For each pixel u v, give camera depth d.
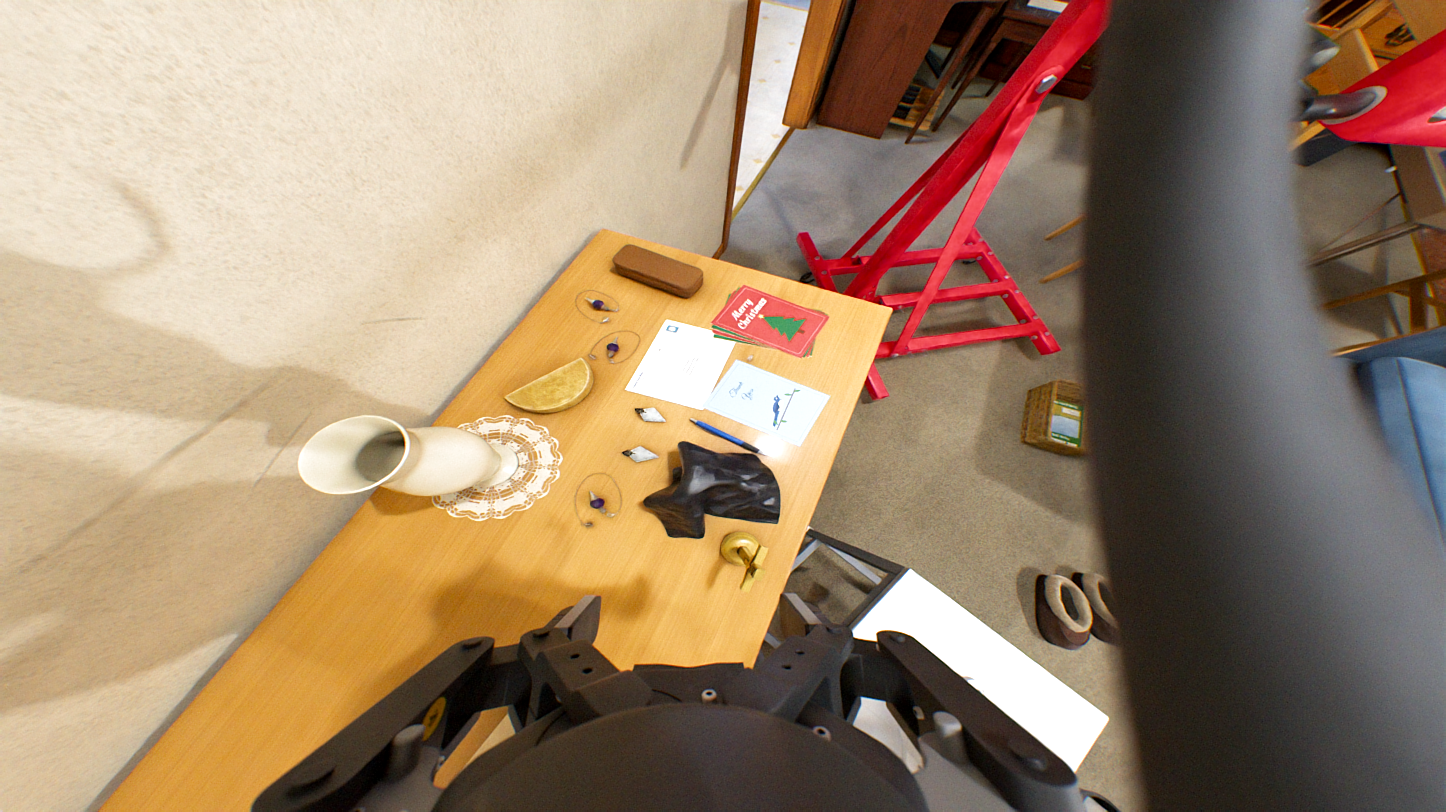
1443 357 0.799
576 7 0.415
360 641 0.402
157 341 0.252
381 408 0.436
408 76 0.307
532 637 0.105
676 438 0.504
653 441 0.501
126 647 0.320
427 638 0.406
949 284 1.580
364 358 0.388
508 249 0.496
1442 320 1.629
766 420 0.518
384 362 0.411
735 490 0.433
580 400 0.509
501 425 0.498
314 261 0.309
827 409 0.531
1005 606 1.119
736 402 0.526
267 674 0.388
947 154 0.797
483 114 0.378
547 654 0.087
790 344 0.558
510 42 0.368
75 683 0.300
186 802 0.349
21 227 0.190
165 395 0.267
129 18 0.190
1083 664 1.072
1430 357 0.808
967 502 1.233
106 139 0.200
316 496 0.415
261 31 0.229
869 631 0.546
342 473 0.298
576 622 0.118
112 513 0.272
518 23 0.367
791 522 0.470
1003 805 0.057
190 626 0.360
